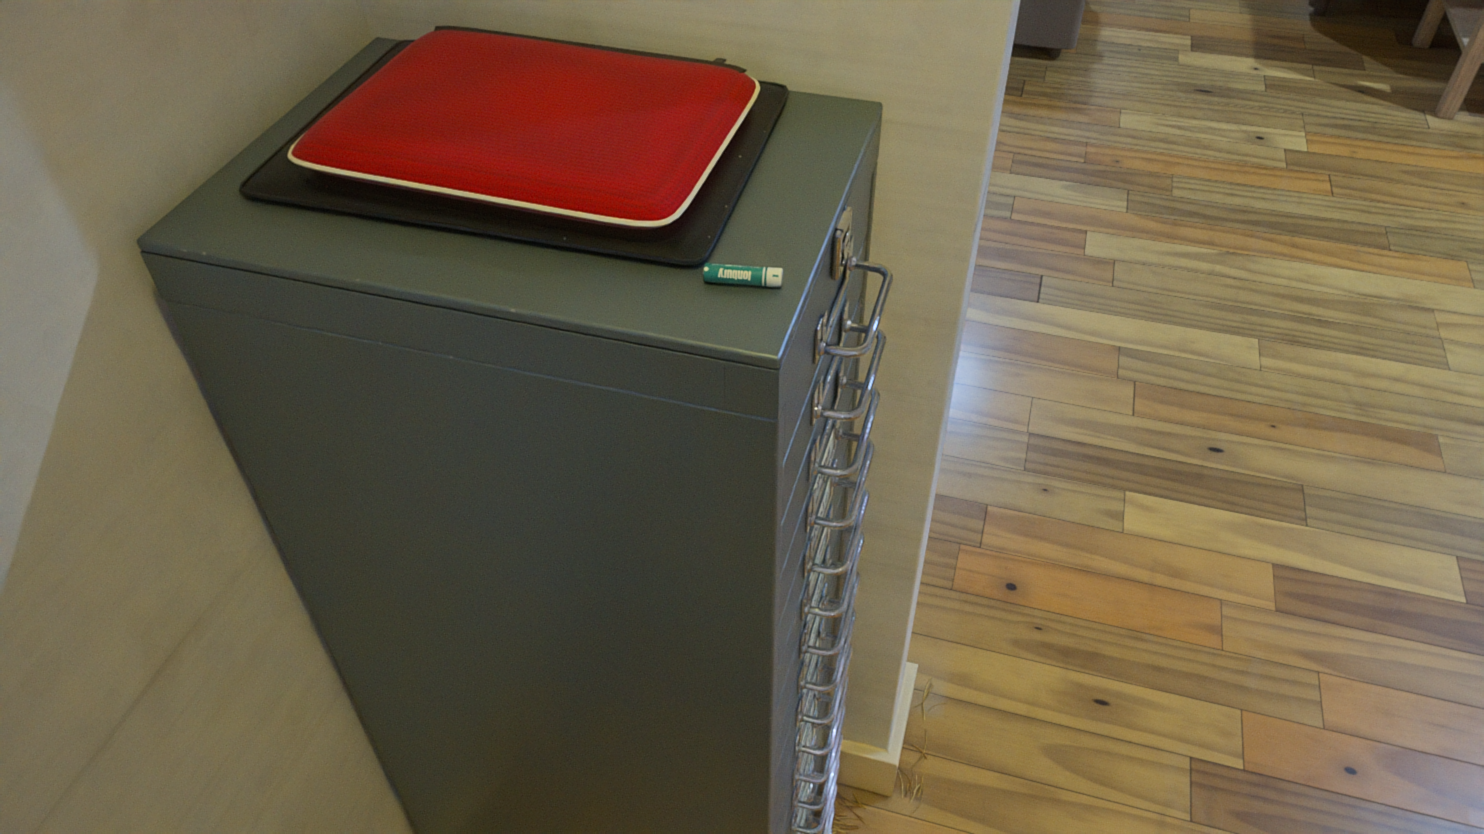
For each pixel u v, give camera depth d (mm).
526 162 631
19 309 593
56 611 658
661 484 651
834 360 744
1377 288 2145
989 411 1909
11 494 611
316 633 940
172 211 660
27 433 614
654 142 645
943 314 874
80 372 642
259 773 897
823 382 730
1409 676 1516
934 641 1567
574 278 606
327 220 651
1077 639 1567
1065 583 1639
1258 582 1635
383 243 633
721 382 578
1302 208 2350
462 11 814
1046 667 1534
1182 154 2516
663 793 933
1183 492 1767
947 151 776
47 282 607
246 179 673
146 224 669
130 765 747
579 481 672
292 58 770
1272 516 1728
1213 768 1421
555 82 697
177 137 680
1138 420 1888
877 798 1397
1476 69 2523
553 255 622
